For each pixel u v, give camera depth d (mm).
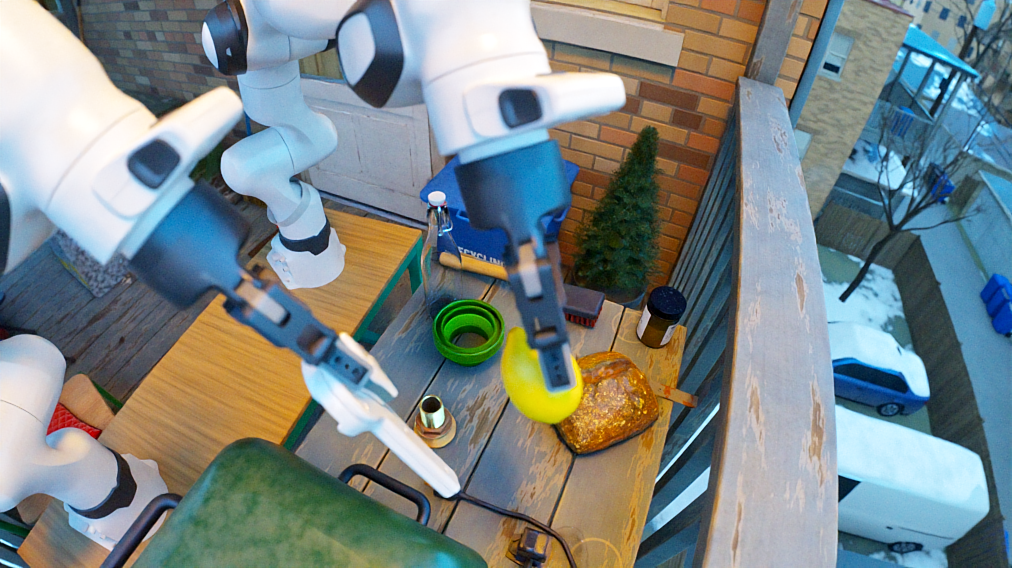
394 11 278
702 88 1391
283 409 833
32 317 1759
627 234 1471
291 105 753
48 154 178
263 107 722
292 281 1061
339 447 650
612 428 629
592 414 630
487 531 575
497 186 282
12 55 155
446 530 574
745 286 599
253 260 1121
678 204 1712
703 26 1261
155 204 222
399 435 354
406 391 726
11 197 183
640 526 582
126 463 611
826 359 511
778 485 400
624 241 1458
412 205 2281
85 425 965
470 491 614
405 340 798
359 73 318
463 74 259
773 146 910
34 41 164
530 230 287
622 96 256
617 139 1644
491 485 622
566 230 2037
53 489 456
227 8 505
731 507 387
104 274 1876
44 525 596
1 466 361
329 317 1001
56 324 1744
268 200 877
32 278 1944
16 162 174
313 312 1009
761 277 613
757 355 515
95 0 2283
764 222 707
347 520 347
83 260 1750
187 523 324
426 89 281
